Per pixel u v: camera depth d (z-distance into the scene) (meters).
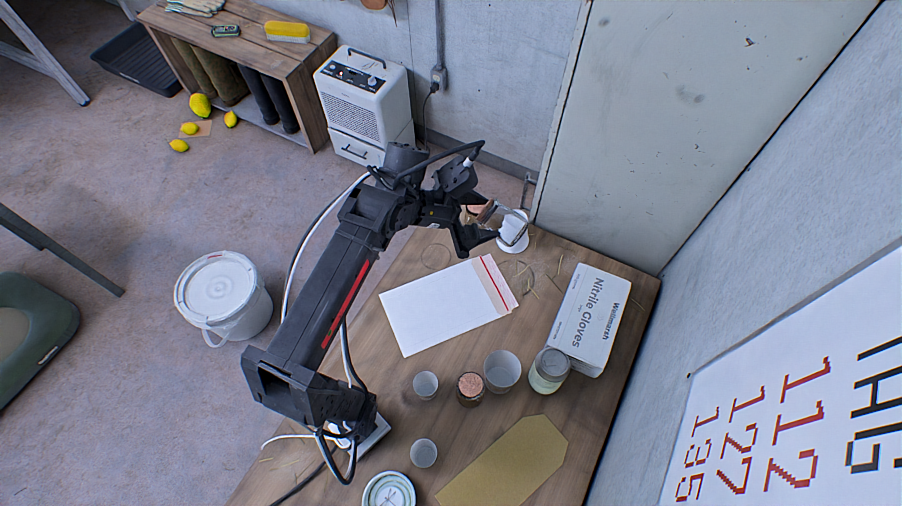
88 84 2.737
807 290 0.436
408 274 1.101
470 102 2.139
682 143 0.867
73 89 2.563
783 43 0.665
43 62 2.396
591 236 1.210
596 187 1.063
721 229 0.825
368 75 2.003
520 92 1.955
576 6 1.562
